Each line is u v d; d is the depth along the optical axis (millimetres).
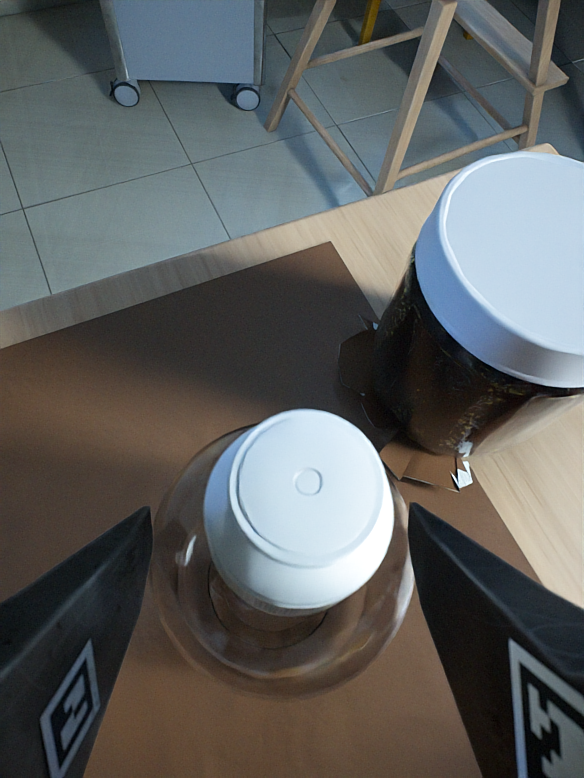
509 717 81
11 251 1321
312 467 78
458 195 156
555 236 153
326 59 1414
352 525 75
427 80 1086
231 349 232
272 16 1813
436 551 103
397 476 207
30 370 220
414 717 178
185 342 232
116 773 165
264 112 1607
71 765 86
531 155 167
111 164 1469
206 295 243
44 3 1721
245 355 231
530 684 74
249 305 242
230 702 175
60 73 1610
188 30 1381
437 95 1704
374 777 170
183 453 210
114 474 205
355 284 252
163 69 1471
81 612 87
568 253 151
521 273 146
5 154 1455
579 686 65
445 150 1598
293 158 1534
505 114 1691
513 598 84
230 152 1525
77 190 1420
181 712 173
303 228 265
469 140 1625
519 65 1286
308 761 170
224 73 1491
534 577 200
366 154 1565
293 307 244
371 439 219
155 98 1596
